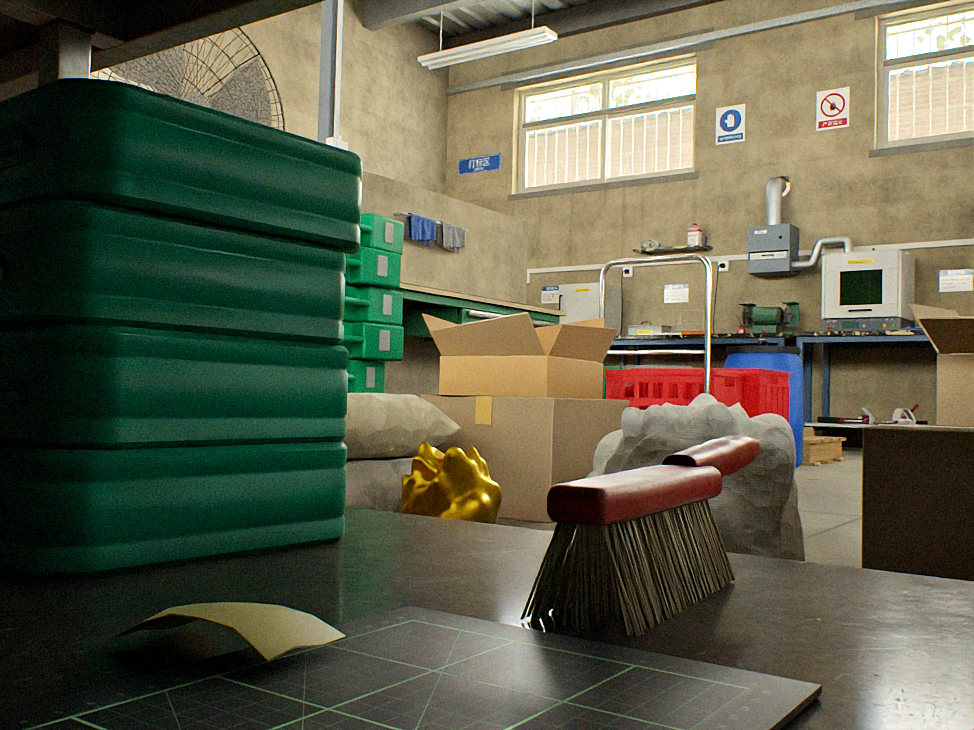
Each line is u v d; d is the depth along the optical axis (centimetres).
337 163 60.4
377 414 208.8
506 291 614.6
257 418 55.9
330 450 59.5
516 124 882.0
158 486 49.7
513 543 61.8
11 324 49.7
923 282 667.8
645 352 381.5
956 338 154.0
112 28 107.3
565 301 786.9
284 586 46.2
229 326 54.5
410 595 44.9
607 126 835.8
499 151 885.6
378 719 26.5
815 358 708.6
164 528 50.0
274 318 57.0
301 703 27.7
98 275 48.3
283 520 56.5
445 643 34.9
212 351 53.0
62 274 47.6
